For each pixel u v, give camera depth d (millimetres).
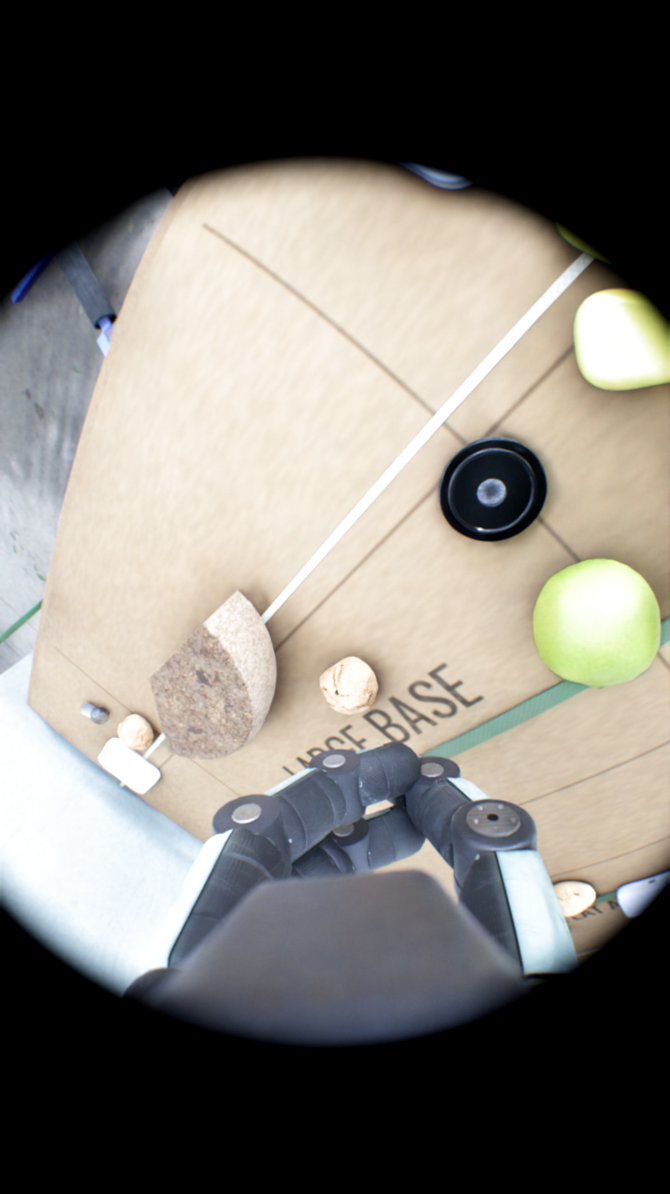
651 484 192
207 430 259
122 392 264
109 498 317
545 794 332
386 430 225
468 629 274
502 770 333
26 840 543
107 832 626
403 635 294
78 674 481
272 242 190
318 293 198
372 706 342
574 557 226
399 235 172
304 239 185
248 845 105
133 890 594
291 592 306
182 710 342
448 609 271
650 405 174
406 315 191
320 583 293
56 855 558
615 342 142
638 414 178
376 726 353
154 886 616
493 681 289
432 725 331
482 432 209
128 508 316
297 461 251
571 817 337
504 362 188
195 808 570
